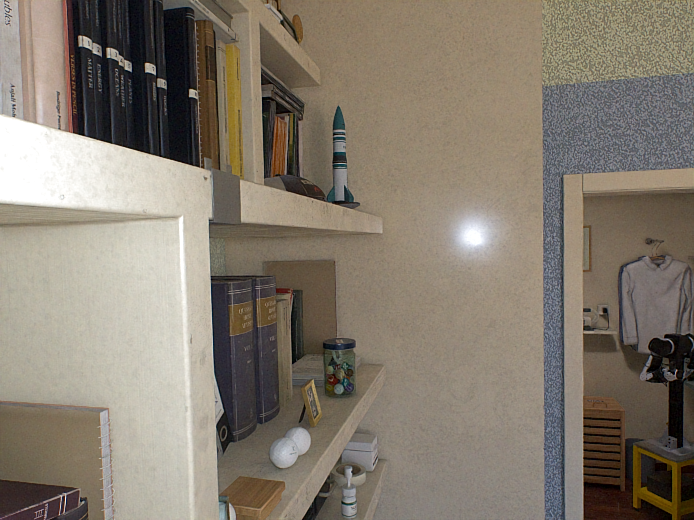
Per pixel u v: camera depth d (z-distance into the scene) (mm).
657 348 3263
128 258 415
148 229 410
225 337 827
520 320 1263
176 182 395
